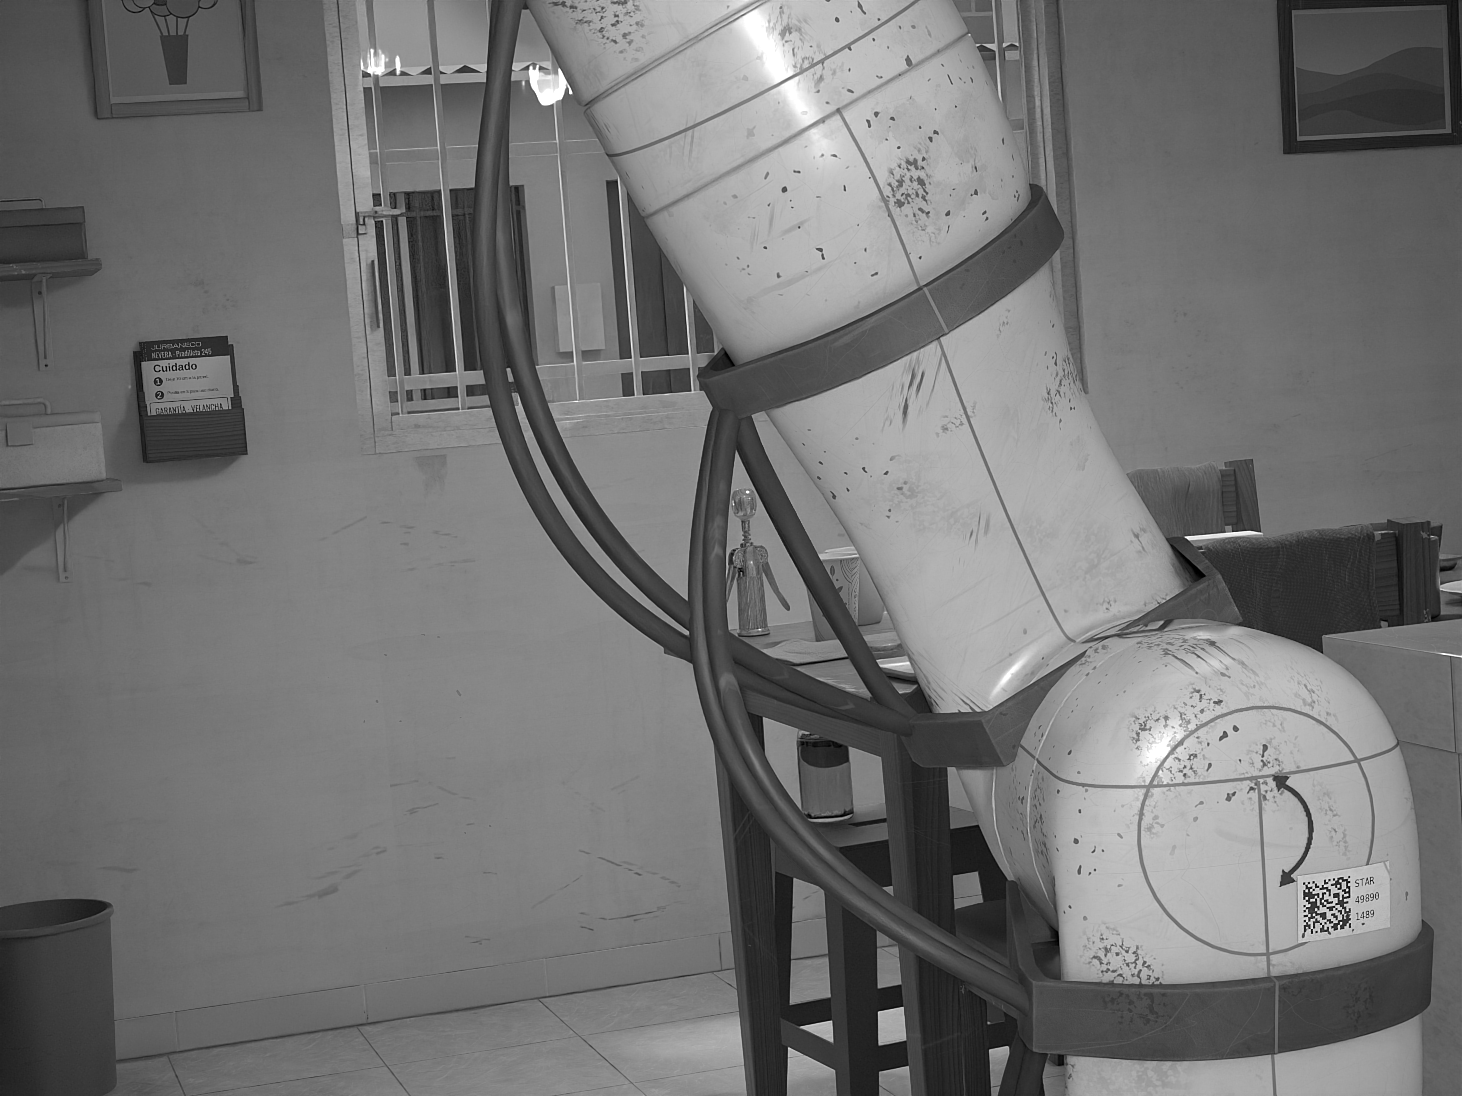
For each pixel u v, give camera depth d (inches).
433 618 182.57
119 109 173.66
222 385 176.12
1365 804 24.56
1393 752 24.84
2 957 164.81
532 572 184.58
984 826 27.04
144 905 177.45
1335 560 107.14
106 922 168.73
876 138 23.74
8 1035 165.59
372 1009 182.31
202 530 177.40
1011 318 25.40
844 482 26.13
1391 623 109.55
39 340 173.35
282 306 178.29
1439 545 136.78
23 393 173.34
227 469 177.70
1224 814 24.17
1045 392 26.15
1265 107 200.39
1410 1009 24.97
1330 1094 24.70
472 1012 183.26
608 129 24.70
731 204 24.05
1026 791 25.48
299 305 178.64
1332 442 203.62
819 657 125.25
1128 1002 24.25
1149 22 197.05
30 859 174.98
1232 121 199.59
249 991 179.93
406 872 182.89
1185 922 24.27
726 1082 160.82
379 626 181.44
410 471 181.56
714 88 23.69
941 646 26.79
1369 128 202.93
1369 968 24.54
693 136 23.94
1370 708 24.77
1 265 164.56
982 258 24.49
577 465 185.19
